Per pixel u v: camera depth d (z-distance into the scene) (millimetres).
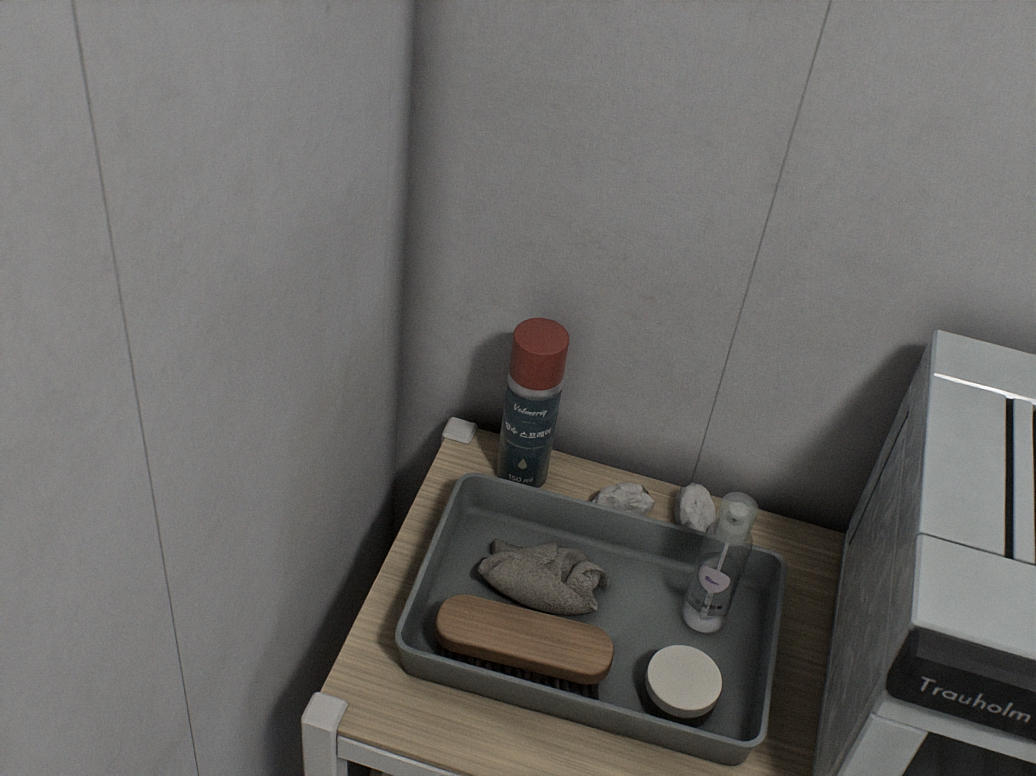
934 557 804
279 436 929
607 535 1131
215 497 834
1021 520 836
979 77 875
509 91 992
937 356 953
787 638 1085
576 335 1139
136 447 693
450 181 1066
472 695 1012
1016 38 850
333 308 972
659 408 1168
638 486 1161
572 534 1139
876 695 822
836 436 1128
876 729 822
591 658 996
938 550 808
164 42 601
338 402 1056
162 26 595
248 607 968
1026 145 897
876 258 994
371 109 931
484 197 1067
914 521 844
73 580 662
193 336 728
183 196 666
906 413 1008
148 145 613
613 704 1017
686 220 1023
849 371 1076
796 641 1084
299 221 847
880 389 1079
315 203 868
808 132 940
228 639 942
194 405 757
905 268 993
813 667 1066
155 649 803
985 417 907
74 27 524
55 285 564
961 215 948
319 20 785
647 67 943
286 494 984
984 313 999
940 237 966
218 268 736
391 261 1098
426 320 1181
